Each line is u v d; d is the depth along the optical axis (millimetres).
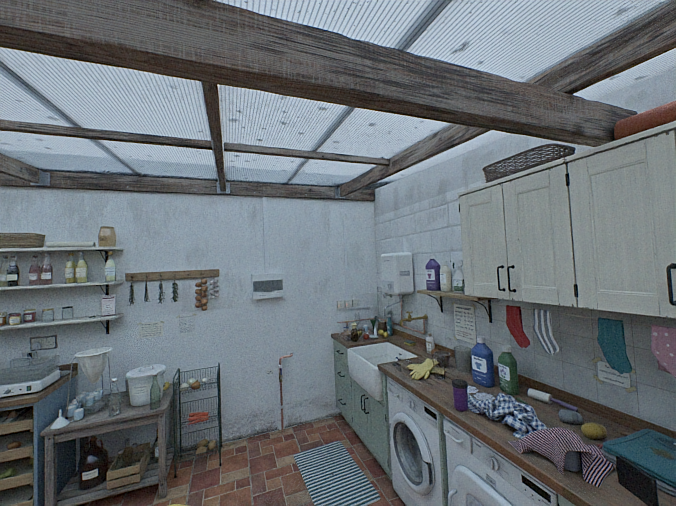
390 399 2144
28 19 526
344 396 2996
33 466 2053
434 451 1685
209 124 1297
